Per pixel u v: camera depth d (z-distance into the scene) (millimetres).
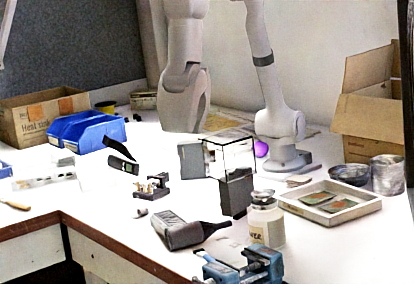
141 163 2063
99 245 1657
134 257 1491
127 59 2836
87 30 2726
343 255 1344
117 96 2830
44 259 1790
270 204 1379
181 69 1436
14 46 2582
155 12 2759
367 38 1983
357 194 1588
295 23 2203
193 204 1696
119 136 2287
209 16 2555
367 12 1961
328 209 1531
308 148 2006
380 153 1722
